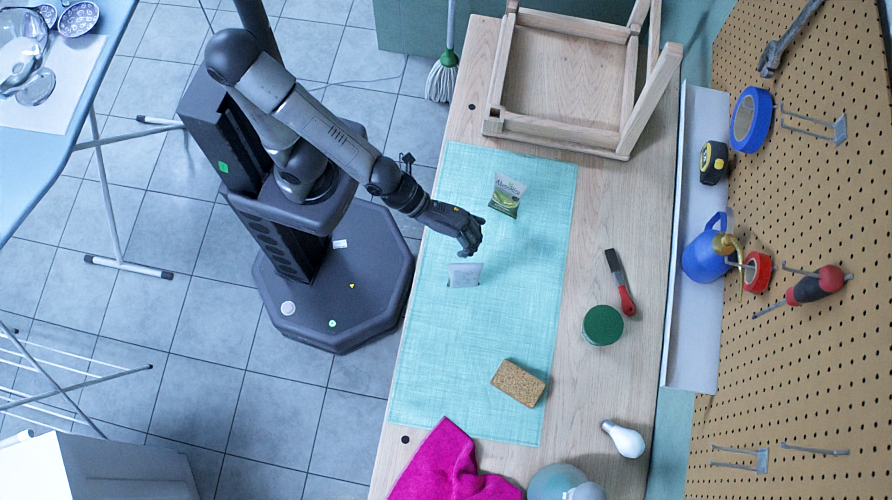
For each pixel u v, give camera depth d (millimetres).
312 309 2158
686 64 1739
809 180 878
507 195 1505
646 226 1624
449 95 2636
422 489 1396
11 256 2460
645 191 1655
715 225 1188
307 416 2292
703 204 1201
